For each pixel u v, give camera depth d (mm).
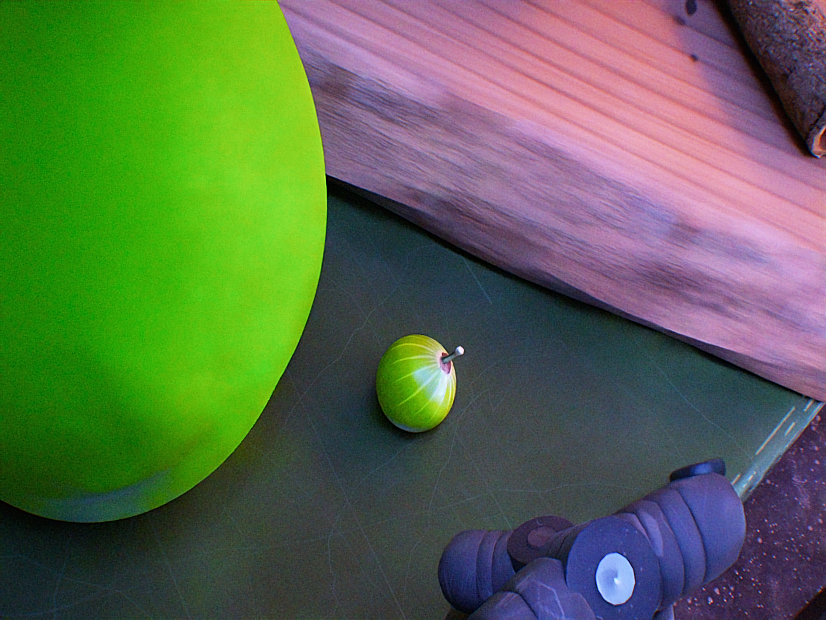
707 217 351
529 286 375
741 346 363
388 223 375
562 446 351
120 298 234
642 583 201
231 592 313
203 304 243
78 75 213
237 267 246
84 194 223
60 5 207
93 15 209
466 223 363
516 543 247
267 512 324
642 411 362
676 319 362
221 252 241
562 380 362
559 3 375
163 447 257
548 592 197
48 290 231
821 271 353
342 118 358
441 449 343
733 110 369
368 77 352
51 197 223
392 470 337
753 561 1418
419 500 335
